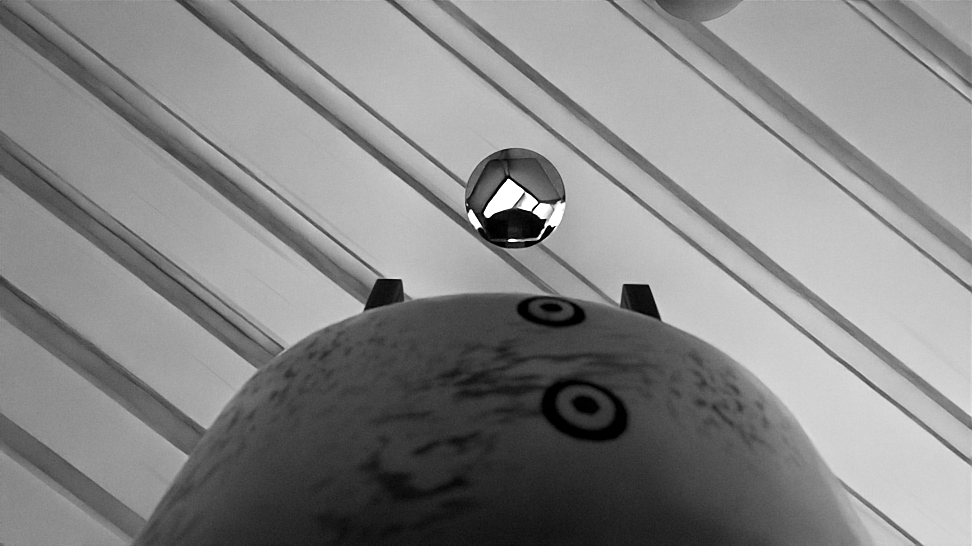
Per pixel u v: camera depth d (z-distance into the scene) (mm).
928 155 170
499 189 126
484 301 67
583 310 65
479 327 61
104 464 197
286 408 56
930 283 174
